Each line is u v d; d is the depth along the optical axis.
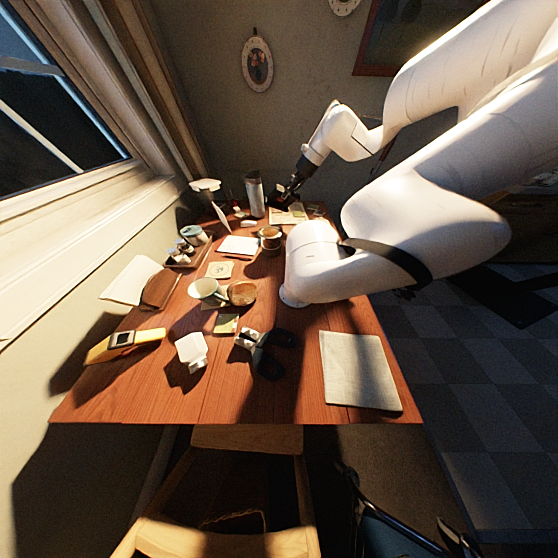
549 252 1.239
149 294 0.378
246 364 0.332
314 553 0.245
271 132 0.902
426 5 0.557
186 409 0.282
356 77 0.713
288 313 0.416
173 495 0.593
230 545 0.261
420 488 0.608
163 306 0.417
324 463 0.649
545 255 1.277
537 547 0.528
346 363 0.332
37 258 0.302
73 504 0.359
